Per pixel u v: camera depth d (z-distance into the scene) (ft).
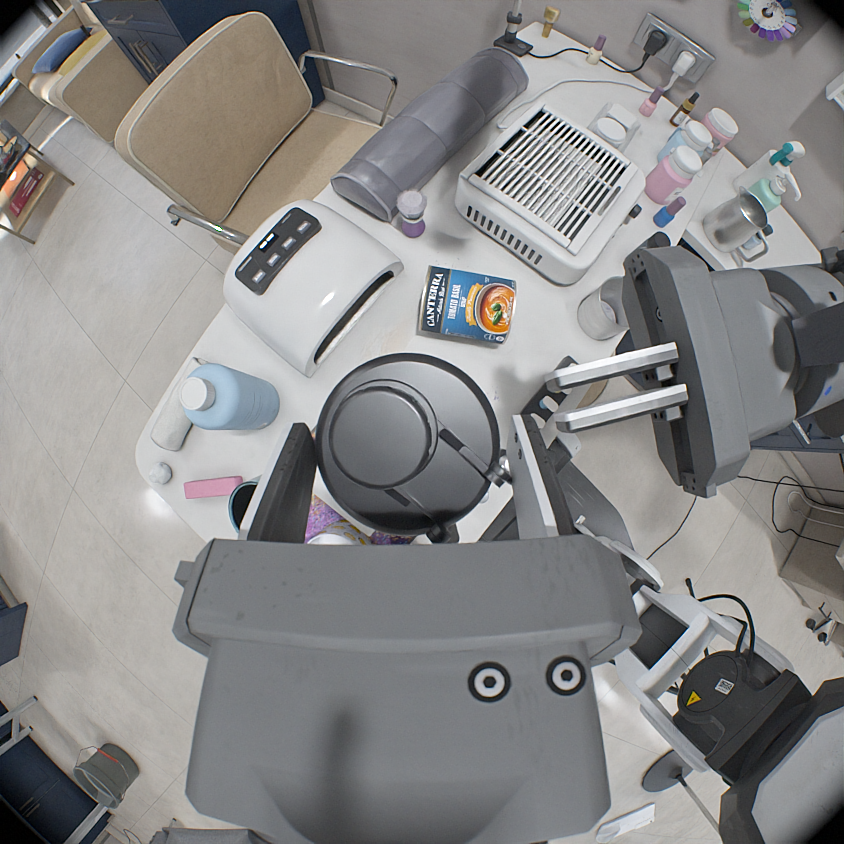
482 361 1.749
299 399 1.739
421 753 0.169
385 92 3.683
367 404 0.377
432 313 1.504
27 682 4.019
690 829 3.994
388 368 0.458
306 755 0.166
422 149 1.582
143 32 2.048
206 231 4.292
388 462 0.381
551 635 0.216
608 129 1.660
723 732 0.789
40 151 4.239
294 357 1.549
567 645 0.214
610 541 2.369
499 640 0.216
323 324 1.477
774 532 4.213
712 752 0.750
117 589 4.136
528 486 0.380
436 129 1.579
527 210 1.507
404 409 0.377
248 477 1.727
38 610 4.093
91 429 4.203
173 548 4.166
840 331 0.337
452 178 1.778
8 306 4.252
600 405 0.524
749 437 0.458
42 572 4.120
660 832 4.003
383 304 1.755
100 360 4.233
